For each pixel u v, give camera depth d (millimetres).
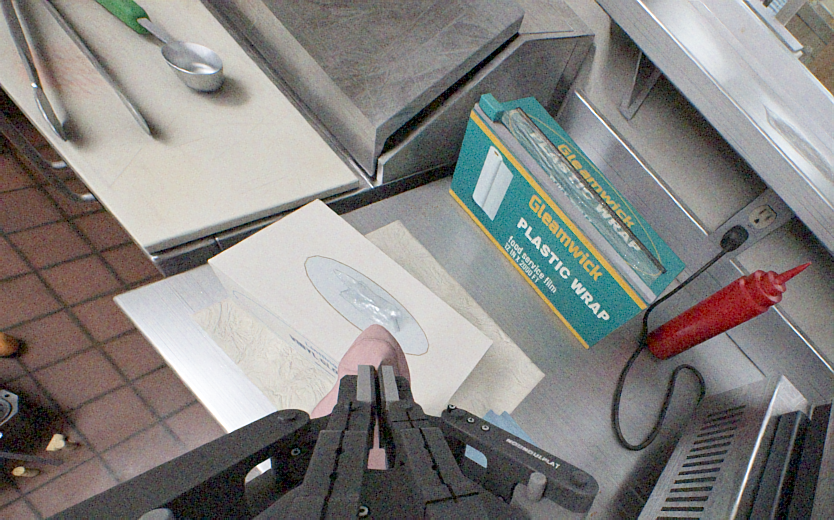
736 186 525
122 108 339
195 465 73
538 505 93
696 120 512
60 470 875
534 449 106
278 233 302
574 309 455
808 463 288
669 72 405
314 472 72
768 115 411
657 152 569
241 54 421
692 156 541
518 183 404
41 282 1002
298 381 324
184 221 321
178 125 355
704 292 619
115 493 63
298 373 327
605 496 407
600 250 383
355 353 156
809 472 281
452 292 431
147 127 325
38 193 1082
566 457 406
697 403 528
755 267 570
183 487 68
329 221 326
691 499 335
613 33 519
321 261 307
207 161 352
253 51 447
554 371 447
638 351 515
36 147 1128
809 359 568
